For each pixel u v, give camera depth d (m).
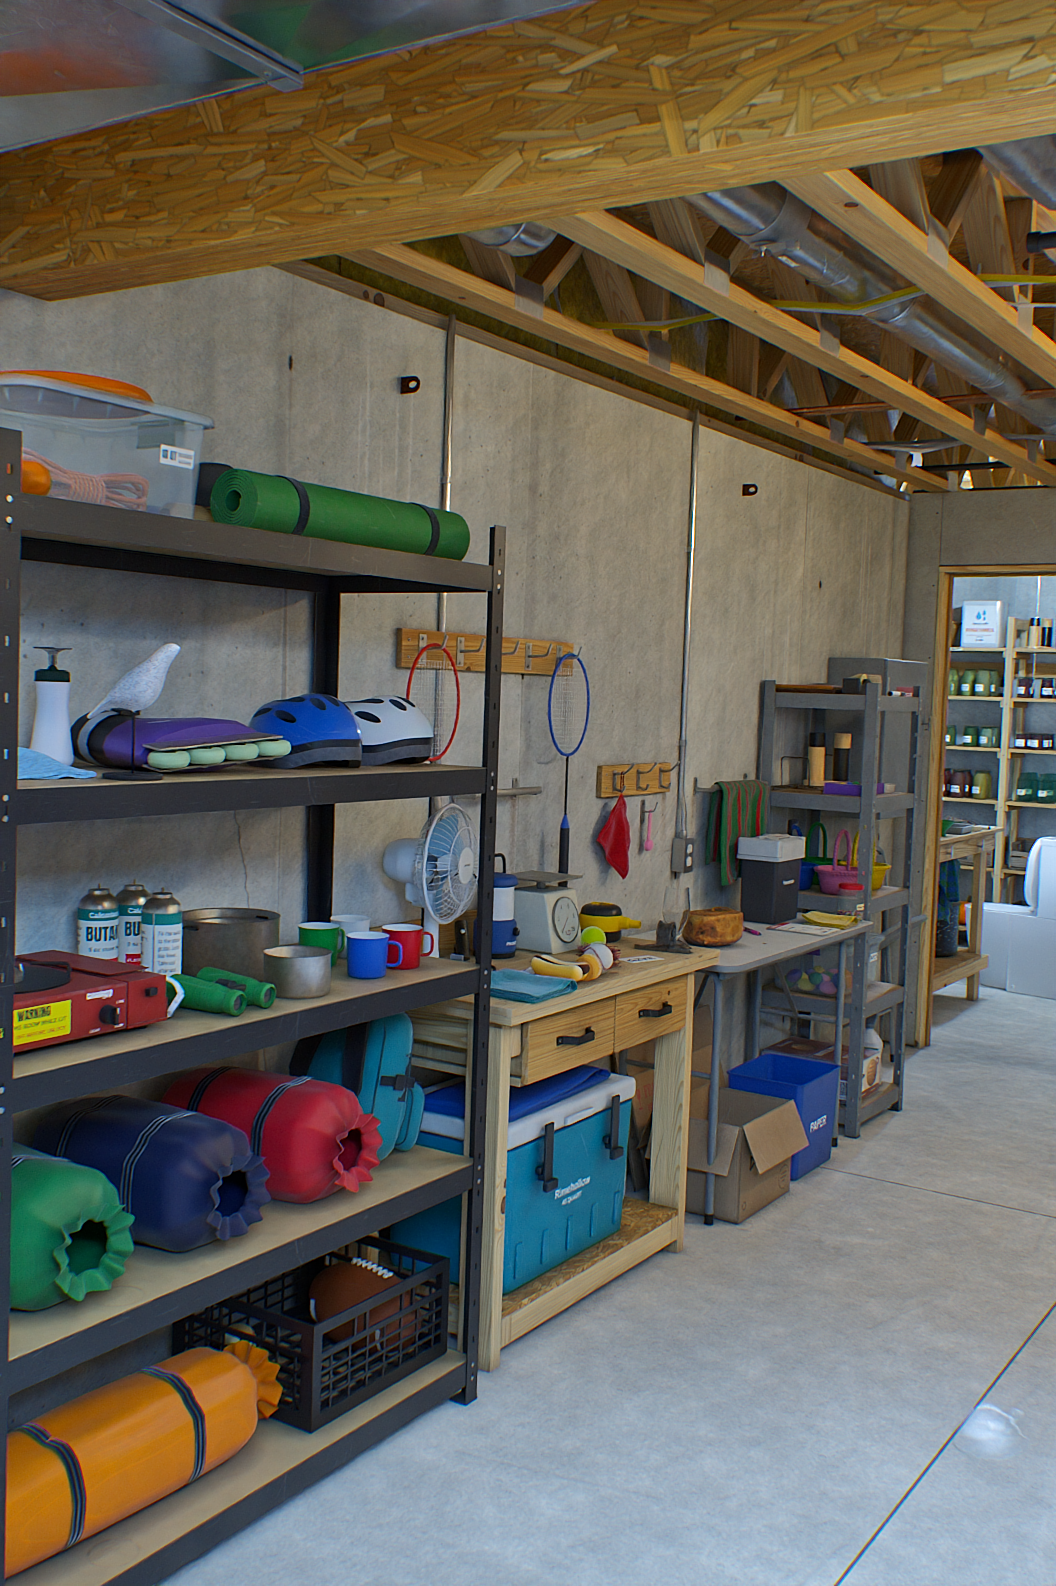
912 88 1.643
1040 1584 2.514
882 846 6.307
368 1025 3.004
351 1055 2.991
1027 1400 3.177
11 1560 2.232
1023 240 3.565
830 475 5.582
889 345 4.349
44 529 2.058
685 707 4.684
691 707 4.753
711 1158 4.146
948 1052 6.321
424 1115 3.394
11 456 2.003
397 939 2.949
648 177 1.875
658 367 4.088
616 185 1.909
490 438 3.740
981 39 1.601
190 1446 2.510
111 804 2.187
